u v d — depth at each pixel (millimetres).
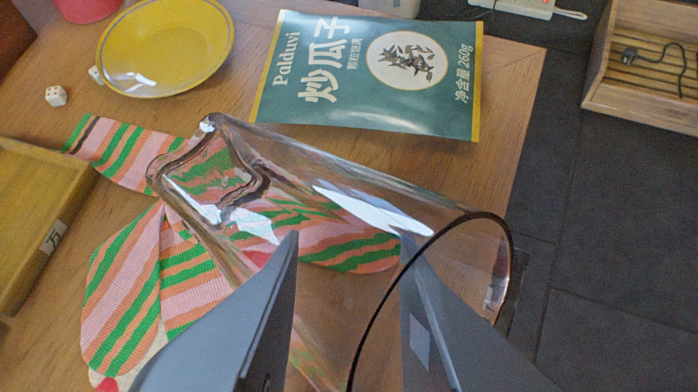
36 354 425
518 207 1289
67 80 567
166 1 586
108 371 409
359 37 509
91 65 575
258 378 112
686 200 1267
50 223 456
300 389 399
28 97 559
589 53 1505
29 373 418
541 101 1436
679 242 1218
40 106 552
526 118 503
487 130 499
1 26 553
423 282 135
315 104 485
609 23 1331
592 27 1552
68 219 475
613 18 1338
